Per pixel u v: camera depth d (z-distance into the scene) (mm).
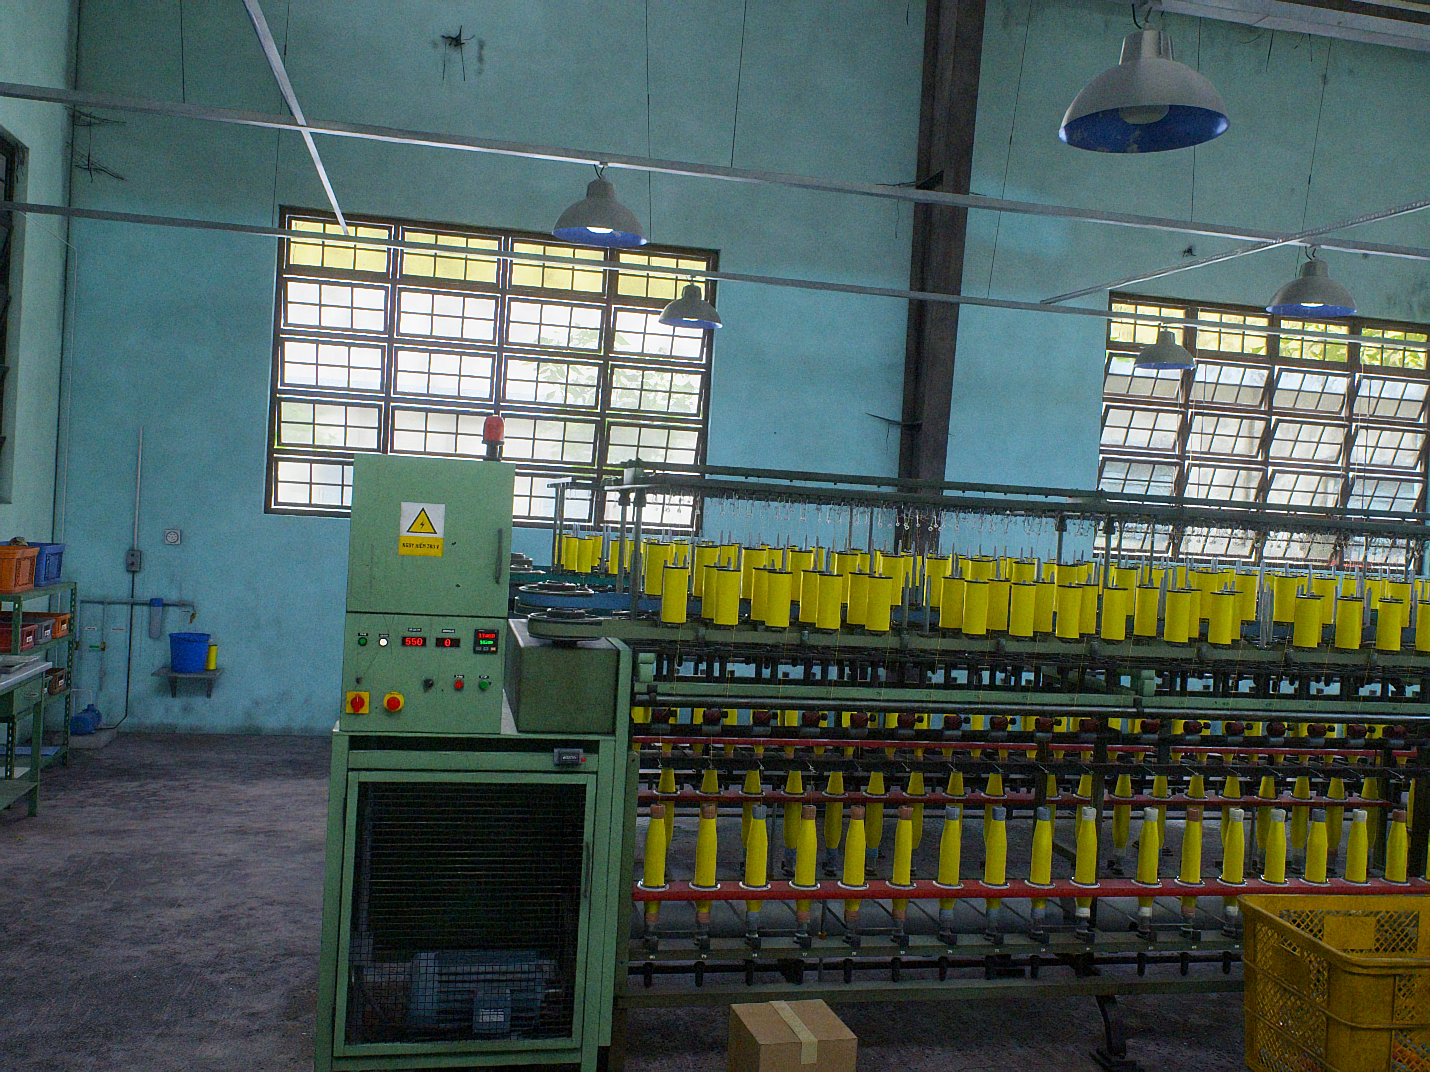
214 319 9247
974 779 7266
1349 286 11234
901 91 10308
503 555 3930
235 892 5750
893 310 10344
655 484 3918
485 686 3916
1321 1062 3741
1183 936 4551
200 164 9199
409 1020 3896
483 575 3919
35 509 8648
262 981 4739
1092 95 3220
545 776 3956
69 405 9058
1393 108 11280
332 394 9517
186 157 9178
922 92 10331
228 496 9301
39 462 8678
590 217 5539
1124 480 10937
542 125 9708
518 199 9685
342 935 3839
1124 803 5294
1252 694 5278
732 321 10063
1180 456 11024
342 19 9379
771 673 4121
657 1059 4268
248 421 9316
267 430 9390
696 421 10110
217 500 9285
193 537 9257
